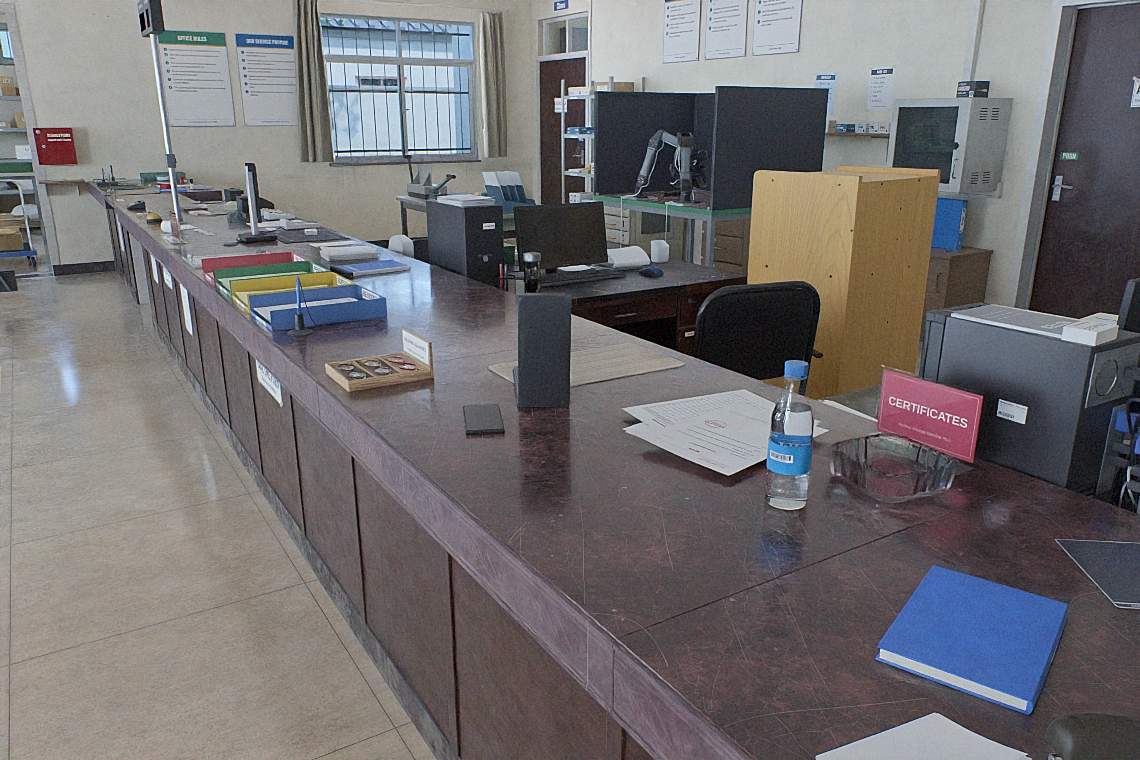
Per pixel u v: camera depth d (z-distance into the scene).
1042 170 5.262
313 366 2.016
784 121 5.255
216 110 8.375
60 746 2.012
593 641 1.002
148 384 4.744
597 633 0.987
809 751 0.791
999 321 1.432
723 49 7.309
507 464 1.446
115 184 7.518
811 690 0.875
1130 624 0.989
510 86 9.972
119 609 2.573
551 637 1.096
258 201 4.049
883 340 3.505
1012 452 1.433
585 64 9.099
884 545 1.172
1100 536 1.197
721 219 5.198
